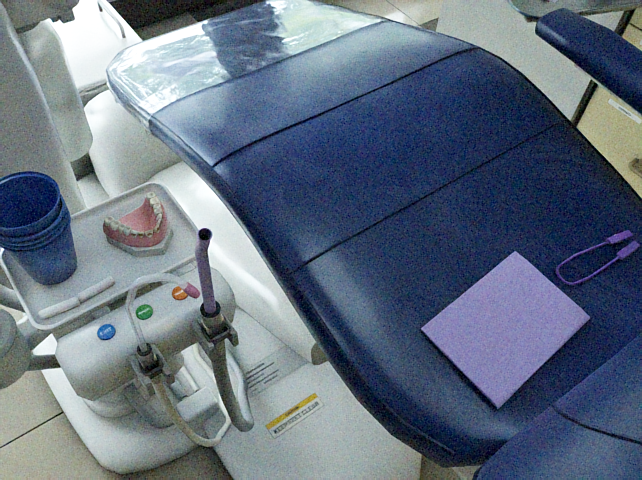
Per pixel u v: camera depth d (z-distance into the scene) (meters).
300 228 0.711
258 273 0.990
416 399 0.644
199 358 1.150
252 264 1.007
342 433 1.089
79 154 0.822
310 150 0.774
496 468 0.487
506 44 1.488
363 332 0.667
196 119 0.854
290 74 0.939
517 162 0.817
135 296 0.640
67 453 1.100
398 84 0.875
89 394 0.587
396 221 0.739
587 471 0.431
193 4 1.980
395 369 0.655
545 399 0.651
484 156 0.812
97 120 1.234
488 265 0.735
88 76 1.343
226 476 1.090
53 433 1.121
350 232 0.719
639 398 0.485
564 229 0.781
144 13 1.895
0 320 0.772
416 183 0.771
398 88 0.868
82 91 1.336
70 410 1.098
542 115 0.868
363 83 0.884
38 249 0.564
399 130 0.809
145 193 0.707
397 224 0.737
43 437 1.115
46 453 1.098
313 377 1.151
